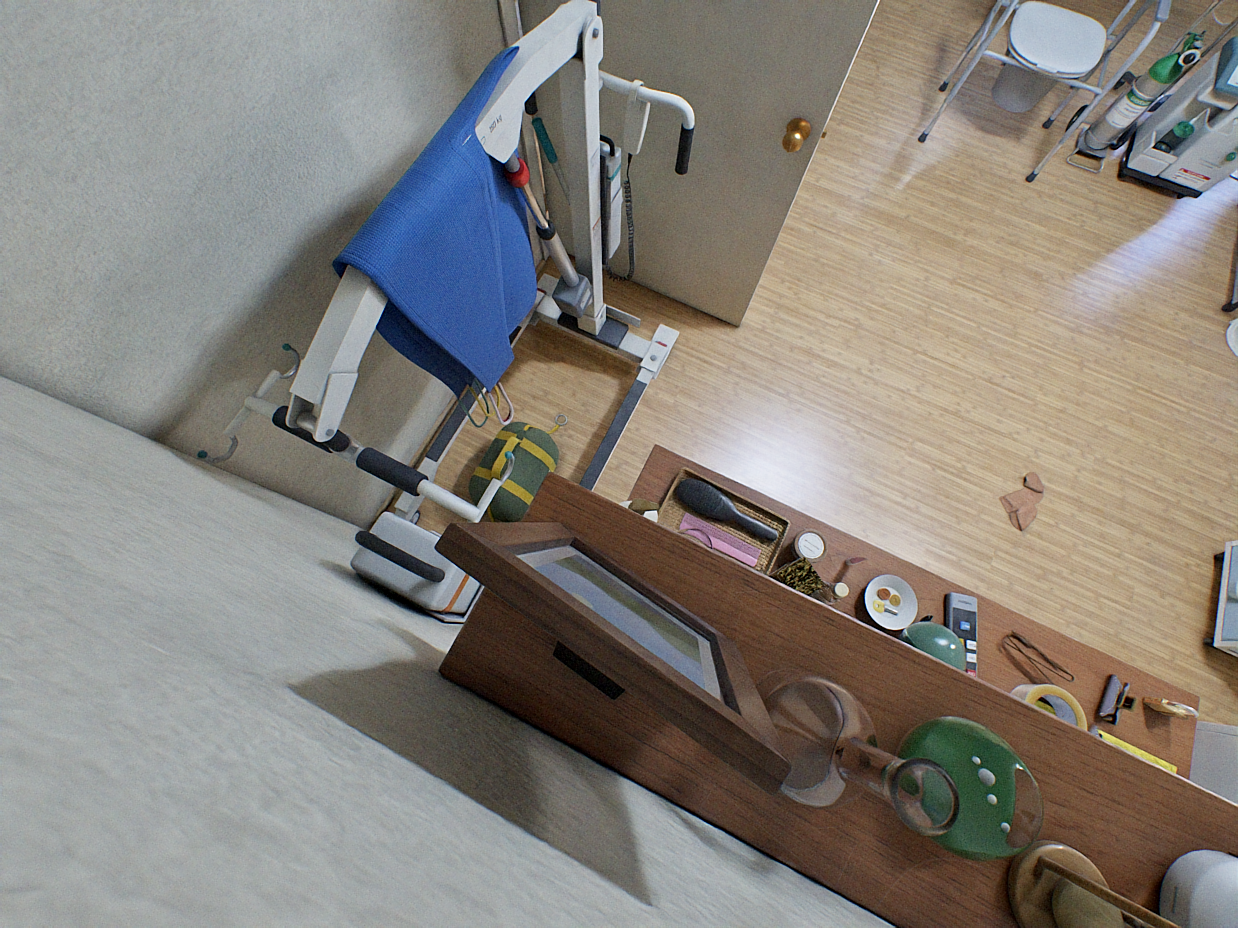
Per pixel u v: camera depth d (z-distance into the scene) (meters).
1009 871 0.314
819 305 2.357
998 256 2.463
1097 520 2.080
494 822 0.180
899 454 2.146
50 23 0.684
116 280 0.879
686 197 1.806
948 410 2.212
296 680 0.214
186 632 0.205
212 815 0.115
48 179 0.748
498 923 0.129
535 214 1.235
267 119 0.992
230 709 0.164
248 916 0.095
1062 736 0.339
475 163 0.875
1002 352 2.304
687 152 1.333
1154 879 0.316
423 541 0.571
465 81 1.435
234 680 0.185
